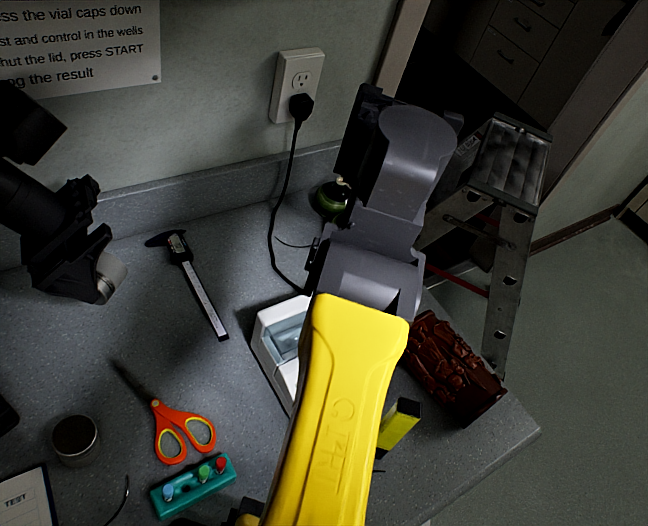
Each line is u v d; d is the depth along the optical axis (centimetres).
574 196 210.7
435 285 213.4
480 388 70.5
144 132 73.4
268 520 23.4
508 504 160.4
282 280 85.9
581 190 209.7
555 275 232.5
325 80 84.7
